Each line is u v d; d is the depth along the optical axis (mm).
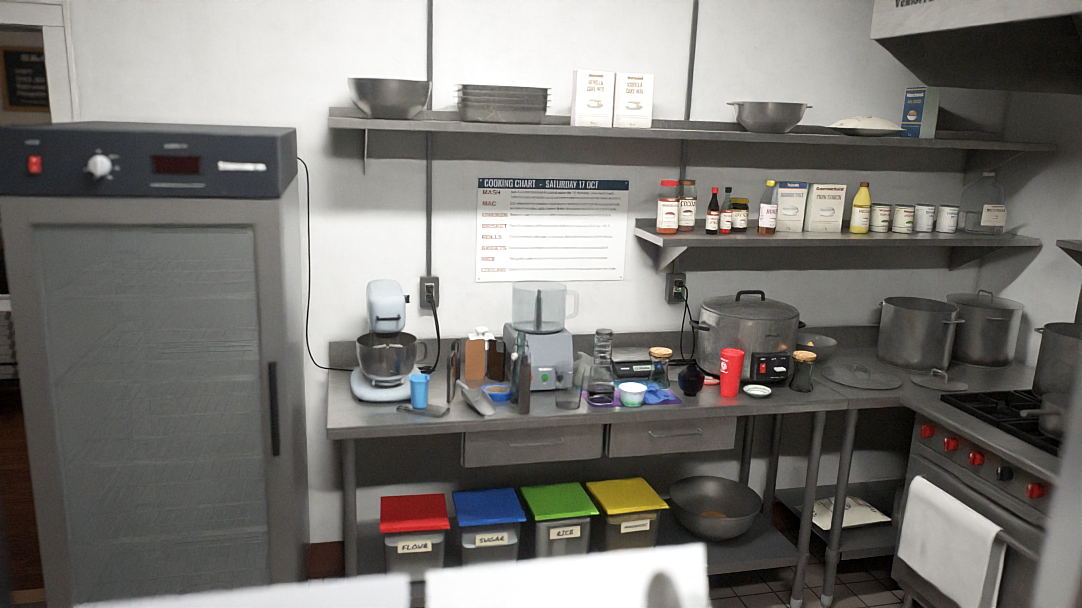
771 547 3035
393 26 2756
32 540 3343
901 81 3275
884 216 3198
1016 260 3388
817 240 2977
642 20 2959
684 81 3053
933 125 3116
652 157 3093
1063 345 2713
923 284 3535
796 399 2789
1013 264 3404
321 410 3012
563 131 2649
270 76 2699
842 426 3610
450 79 2843
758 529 3166
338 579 3151
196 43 2622
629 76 2801
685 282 3209
